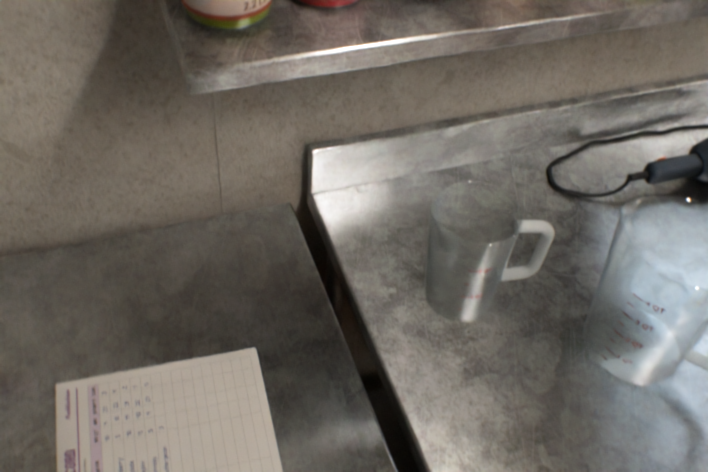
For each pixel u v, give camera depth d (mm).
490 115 1379
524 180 1418
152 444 1015
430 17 917
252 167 1301
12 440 1013
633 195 1409
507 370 1136
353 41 872
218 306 1181
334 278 1477
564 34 957
